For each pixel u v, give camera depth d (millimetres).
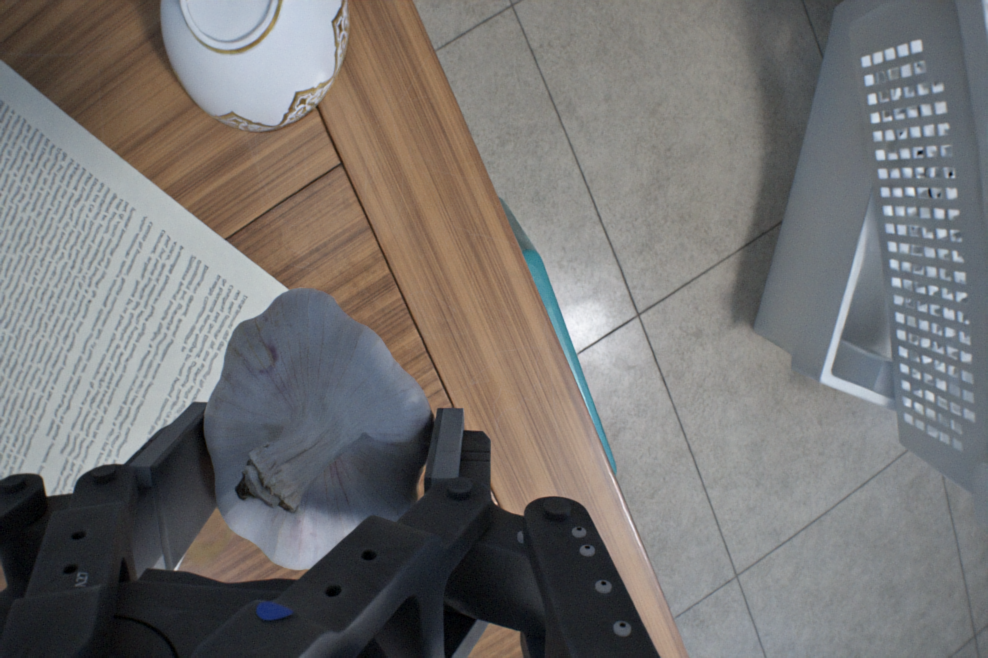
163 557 138
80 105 336
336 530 146
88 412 358
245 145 349
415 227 364
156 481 134
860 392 928
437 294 371
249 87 304
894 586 1308
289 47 300
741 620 1274
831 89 1080
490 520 125
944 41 669
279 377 145
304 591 89
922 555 1305
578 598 97
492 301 374
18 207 339
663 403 1191
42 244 343
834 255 969
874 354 977
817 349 940
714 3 1100
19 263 343
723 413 1206
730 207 1153
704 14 1101
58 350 352
